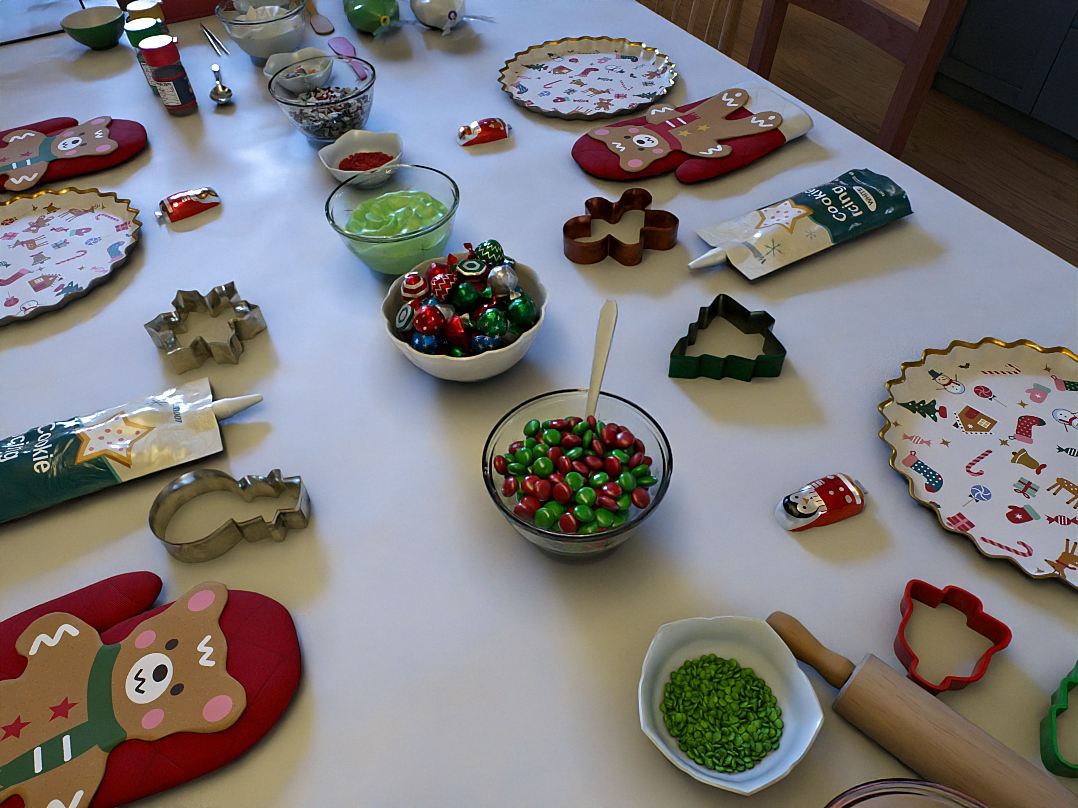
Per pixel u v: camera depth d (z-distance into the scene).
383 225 0.671
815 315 0.646
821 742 0.411
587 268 0.703
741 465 0.541
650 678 0.413
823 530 0.501
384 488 0.540
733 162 0.793
